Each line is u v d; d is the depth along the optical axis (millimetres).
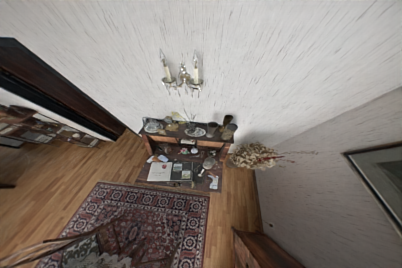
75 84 882
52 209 1640
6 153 2214
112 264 958
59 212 1618
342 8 376
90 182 1888
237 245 1222
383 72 543
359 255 632
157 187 1852
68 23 507
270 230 1358
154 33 504
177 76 702
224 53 547
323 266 784
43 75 1249
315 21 411
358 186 684
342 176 769
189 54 571
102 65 691
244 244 1087
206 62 599
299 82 643
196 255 1361
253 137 1414
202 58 582
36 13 486
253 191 1836
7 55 1012
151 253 1366
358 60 509
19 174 1956
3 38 598
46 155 2199
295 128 1103
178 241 1438
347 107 775
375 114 668
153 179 1221
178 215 1612
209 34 484
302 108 835
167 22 463
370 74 558
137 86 823
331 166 845
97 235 1139
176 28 478
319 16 398
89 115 1786
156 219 1578
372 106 686
